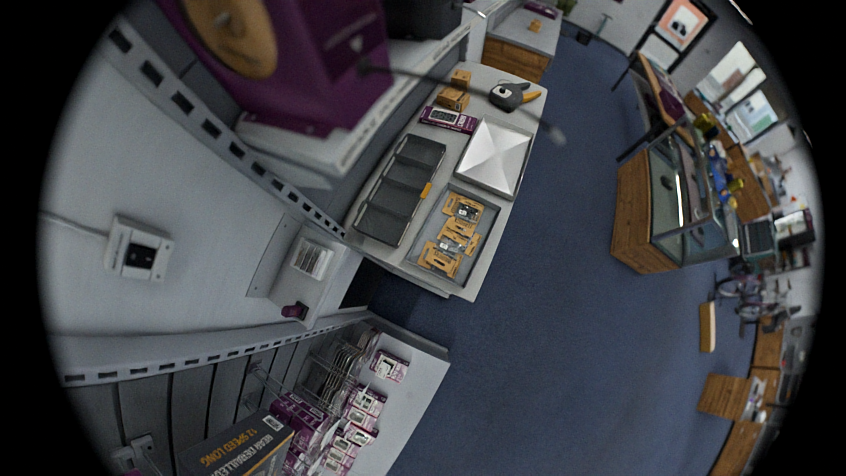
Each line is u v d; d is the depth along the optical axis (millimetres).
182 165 160
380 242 593
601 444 1109
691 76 1635
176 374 159
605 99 1944
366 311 1335
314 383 782
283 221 412
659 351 1274
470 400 1278
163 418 116
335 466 861
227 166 233
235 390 304
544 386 1283
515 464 1130
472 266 573
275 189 294
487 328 1390
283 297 442
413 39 208
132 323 118
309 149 169
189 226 203
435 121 661
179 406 155
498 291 1443
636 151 1756
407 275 1396
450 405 1272
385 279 1466
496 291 1443
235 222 292
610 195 1612
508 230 1536
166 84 71
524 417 1232
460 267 573
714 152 555
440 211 607
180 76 97
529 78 1159
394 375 966
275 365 450
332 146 168
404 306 1427
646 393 1188
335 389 622
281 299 441
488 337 1376
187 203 189
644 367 1254
